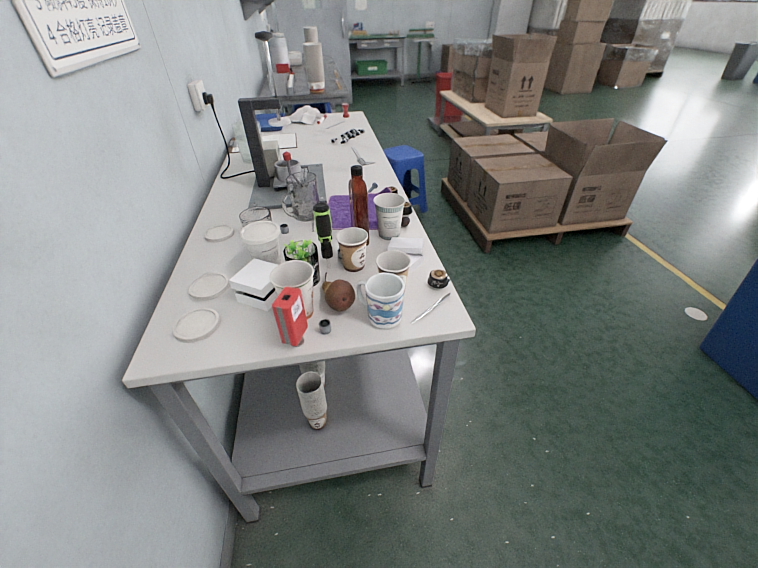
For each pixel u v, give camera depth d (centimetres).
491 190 228.0
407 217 104.8
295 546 115.0
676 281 216.7
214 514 104.0
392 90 653.5
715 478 129.4
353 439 117.0
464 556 112.4
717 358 167.8
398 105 565.5
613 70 640.2
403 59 649.0
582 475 130.7
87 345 60.5
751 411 149.6
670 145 405.2
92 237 65.0
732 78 685.4
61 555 50.4
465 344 180.1
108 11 77.9
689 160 369.1
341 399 128.6
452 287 84.7
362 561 111.7
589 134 253.9
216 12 177.3
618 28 690.6
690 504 122.9
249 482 107.1
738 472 130.9
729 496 124.7
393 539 116.1
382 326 73.6
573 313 196.4
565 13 580.0
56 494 50.8
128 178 79.3
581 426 145.4
